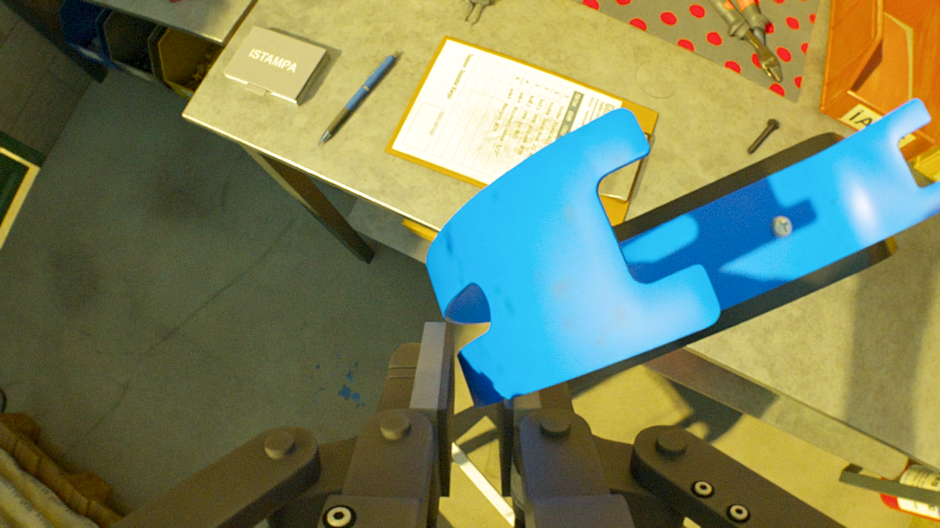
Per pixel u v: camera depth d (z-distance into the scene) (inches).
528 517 2.61
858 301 19.85
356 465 2.95
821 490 49.25
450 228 3.92
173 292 54.57
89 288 54.84
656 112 21.39
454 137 21.23
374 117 21.66
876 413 18.92
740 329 19.75
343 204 56.08
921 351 19.35
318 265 54.86
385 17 22.66
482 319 6.11
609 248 2.99
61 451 51.12
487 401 3.98
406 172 21.16
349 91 21.93
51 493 42.84
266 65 21.62
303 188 33.25
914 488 37.54
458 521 49.77
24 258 55.77
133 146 58.20
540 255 3.26
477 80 21.72
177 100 59.22
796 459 50.04
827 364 19.39
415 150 21.15
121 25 48.07
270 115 21.81
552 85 21.63
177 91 50.66
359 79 22.04
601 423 51.38
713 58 22.00
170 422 51.84
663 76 21.89
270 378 52.69
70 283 55.00
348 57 22.27
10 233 56.50
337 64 22.22
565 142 3.14
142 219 56.30
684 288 2.78
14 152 52.74
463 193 20.95
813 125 21.42
